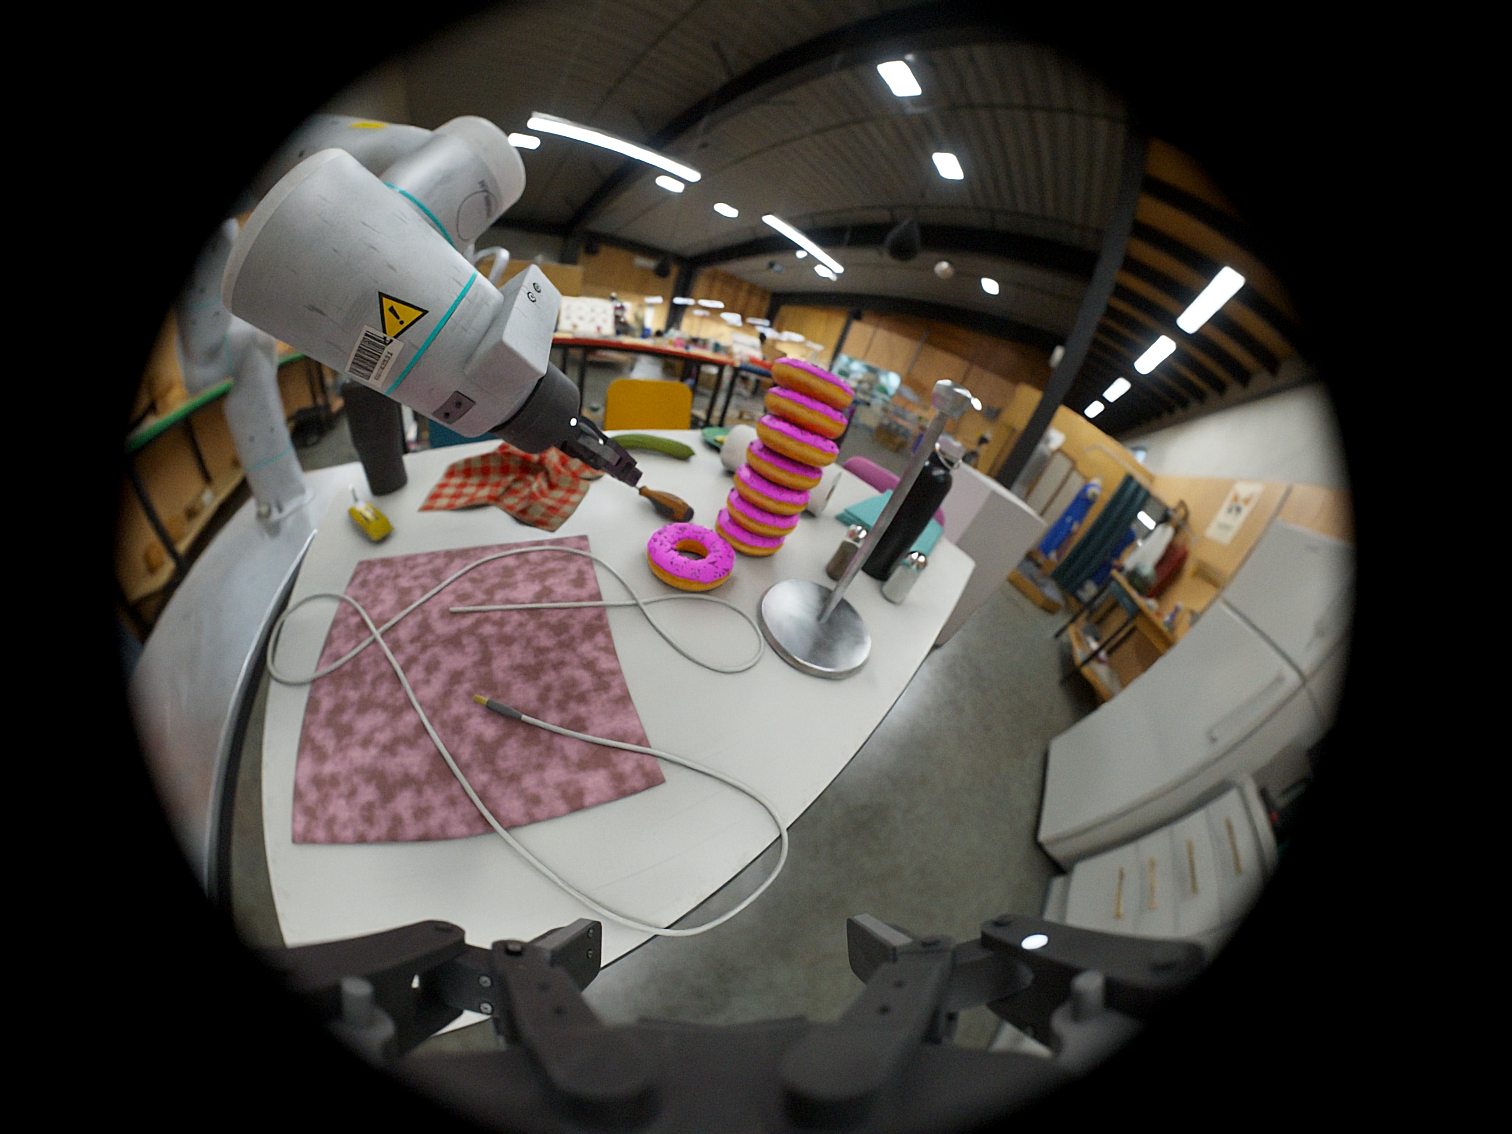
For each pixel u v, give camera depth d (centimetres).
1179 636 97.3
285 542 24.0
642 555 37.4
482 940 7.3
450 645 20.7
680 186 505.9
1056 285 407.8
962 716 122.7
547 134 238.5
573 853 13.8
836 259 855.4
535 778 16.4
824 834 74.4
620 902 12.3
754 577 40.2
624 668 25.6
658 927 11.6
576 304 177.2
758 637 32.7
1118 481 263.3
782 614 34.5
